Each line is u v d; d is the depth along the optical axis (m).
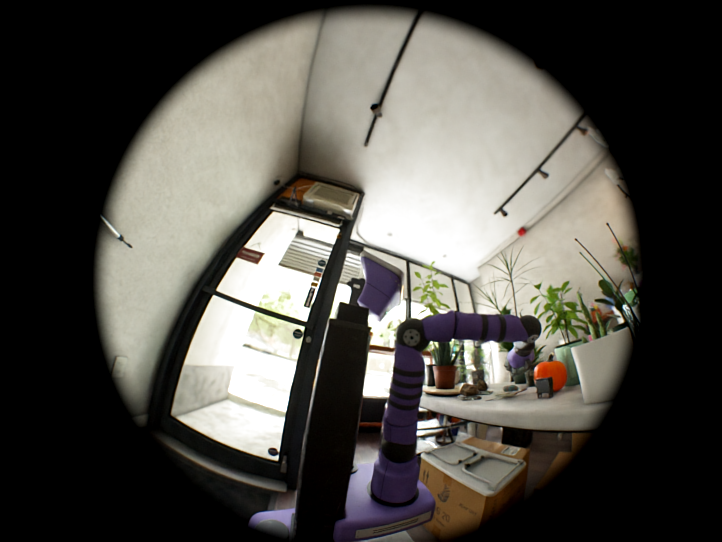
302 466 0.165
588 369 0.090
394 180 1.714
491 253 2.413
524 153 0.933
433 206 1.935
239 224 1.009
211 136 0.385
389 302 0.617
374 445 0.990
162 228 0.344
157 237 0.327
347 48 0.468
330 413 0.252
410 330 0.345
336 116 1.093
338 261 1.182
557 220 1.211
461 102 0.774
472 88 0.616
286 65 0.422
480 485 0.162
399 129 1.171
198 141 0.331
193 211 0.514
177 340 0.483
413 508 0.127
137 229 0.209
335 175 1.730
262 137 0.773
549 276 1.326
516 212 1.610
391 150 1.391
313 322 0.929
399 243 2.662
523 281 1.756
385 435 0.295
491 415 0.239
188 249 0.557
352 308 0.416
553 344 1.054
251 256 0.985
